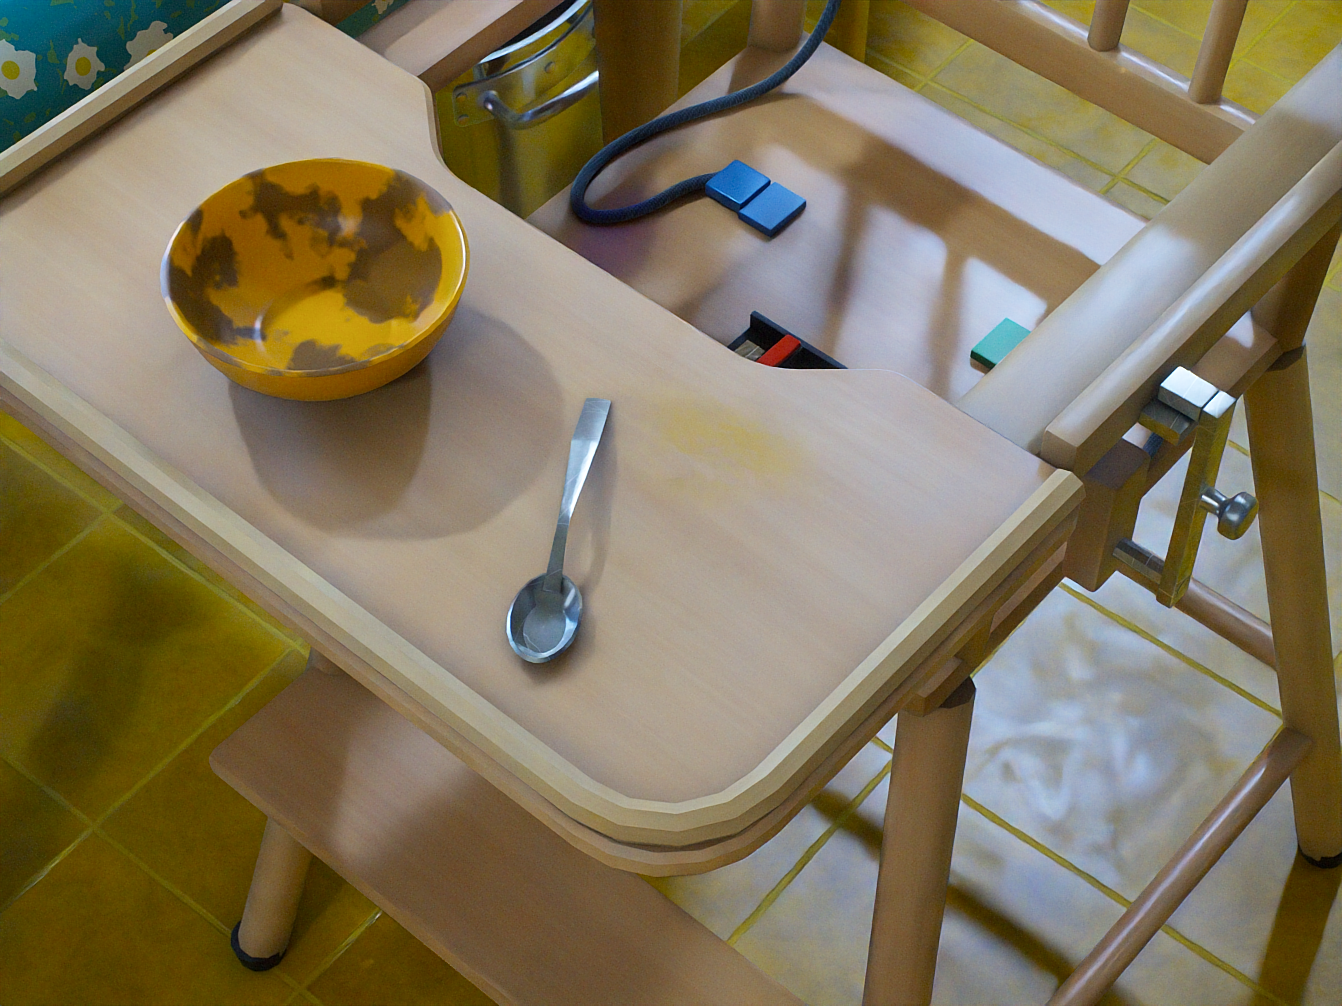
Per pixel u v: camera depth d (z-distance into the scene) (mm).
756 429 983
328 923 1697
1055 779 1767
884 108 1367
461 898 1360
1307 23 2284
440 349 1012
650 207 1312
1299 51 2259
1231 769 1771
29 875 1723
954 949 1681
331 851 1381
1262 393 1292
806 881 1716
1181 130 1246
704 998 1321
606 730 894
